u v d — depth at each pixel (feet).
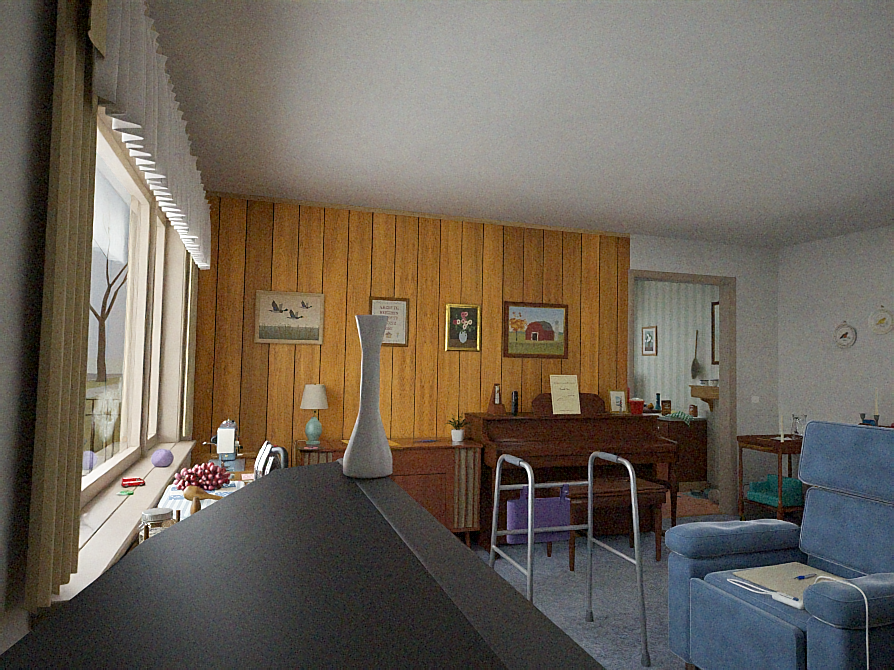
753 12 6.103
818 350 16.620
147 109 4.634
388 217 14.243
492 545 9.245
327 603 1.143
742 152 10.053
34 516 3.179
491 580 1.218
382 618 1.067
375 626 1.038
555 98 8.140
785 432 17.551
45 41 3.456
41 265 3.501
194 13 6.317
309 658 0.942
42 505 3.183
